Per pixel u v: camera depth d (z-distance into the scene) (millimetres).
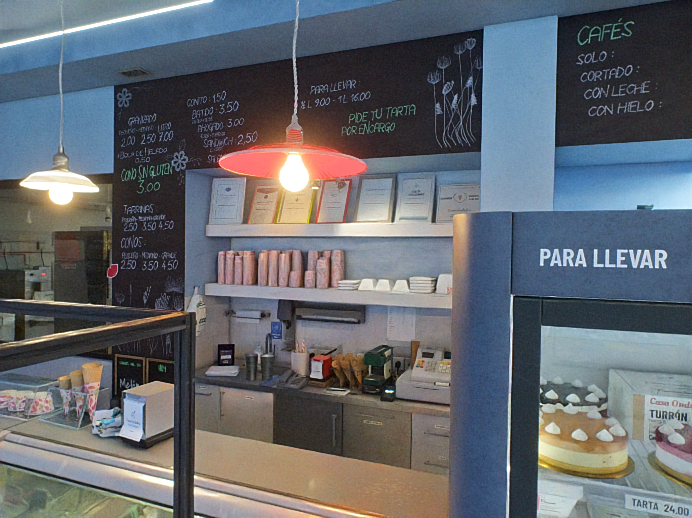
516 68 2489
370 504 1031
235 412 3201
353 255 3475
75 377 1500
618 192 2896
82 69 3245
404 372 3055
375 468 1202
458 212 3071
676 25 2253
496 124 2529
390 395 2834
